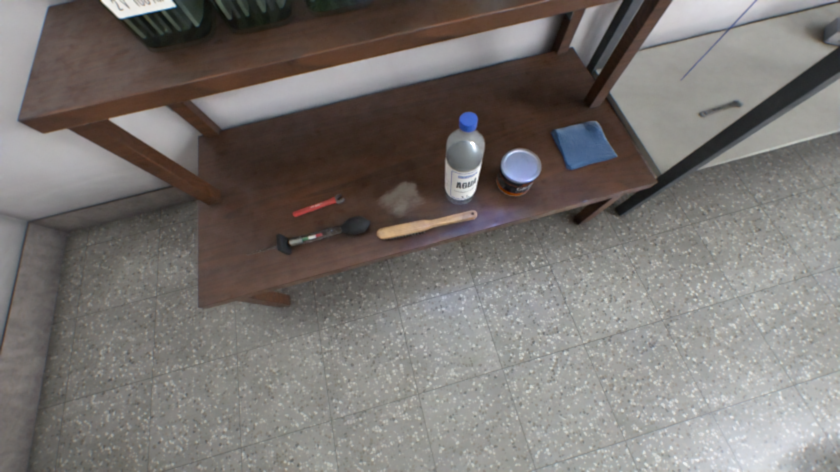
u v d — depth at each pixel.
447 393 0.835
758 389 0.812
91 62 0.449
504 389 0.834
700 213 0.993
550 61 0.846
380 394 0.840
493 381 0.842
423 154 0.754
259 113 0.816
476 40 0.788
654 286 0.916
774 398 0.803
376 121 0.795
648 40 0.959
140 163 0.552
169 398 0.856
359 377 0.858
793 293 0.894
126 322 0.936
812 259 0.927
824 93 0.872
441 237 0.675
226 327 0.920
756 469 0.752
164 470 0.796
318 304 0.934
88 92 0.428
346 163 0.753
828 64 0.452
